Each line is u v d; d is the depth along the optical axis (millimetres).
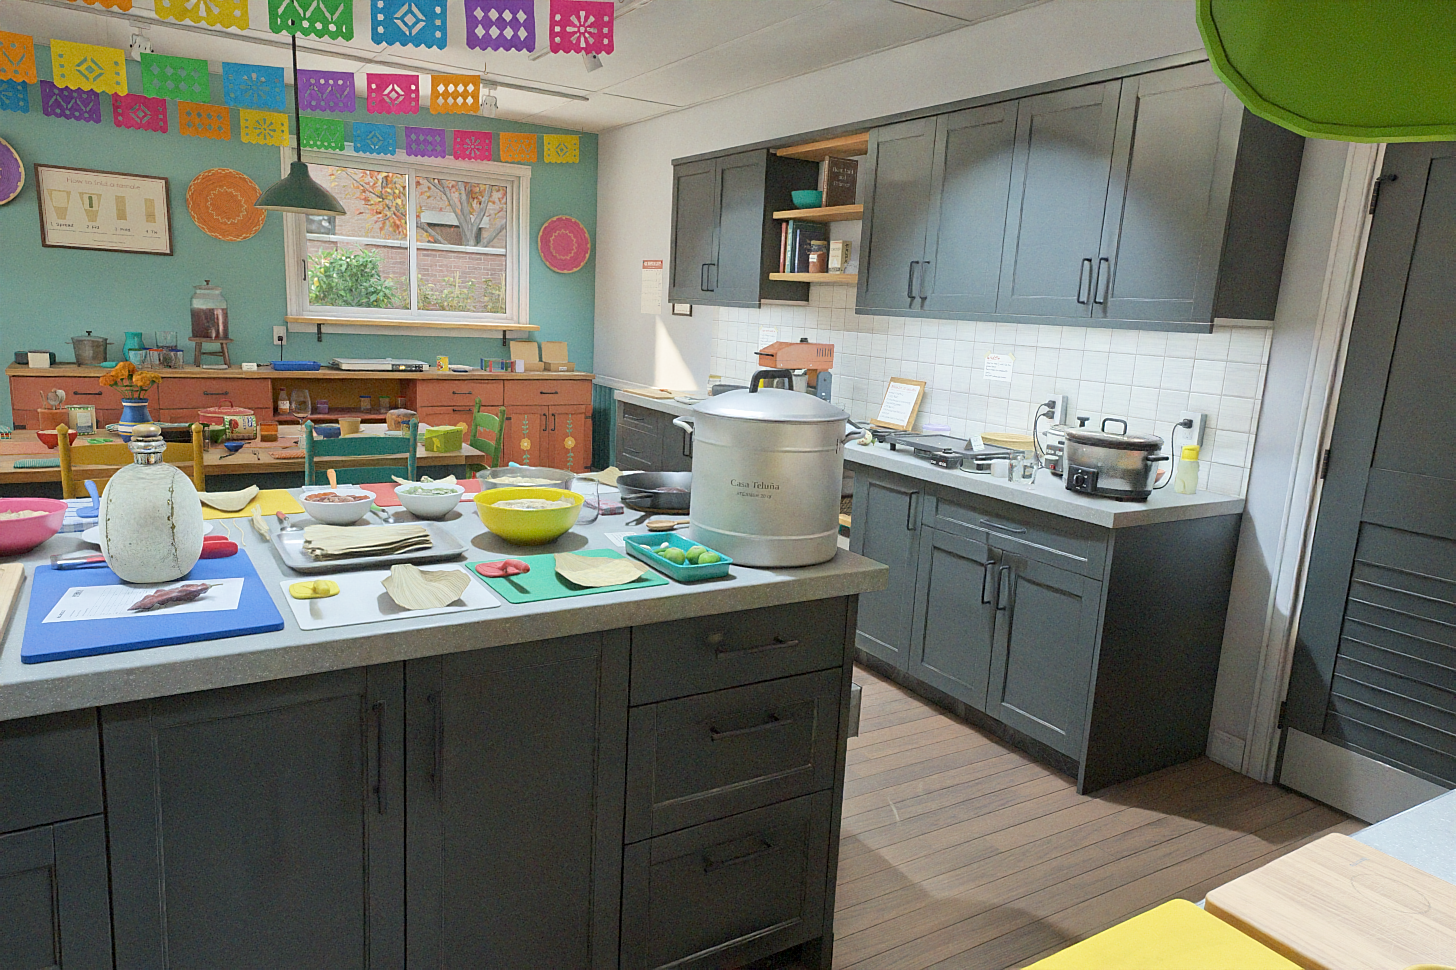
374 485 2428
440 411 6464
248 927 1456
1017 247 3471
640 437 5442
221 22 3154
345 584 1623
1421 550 2748
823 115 4891
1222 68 328
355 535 1831
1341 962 801
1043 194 3367
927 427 4106
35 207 5549
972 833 2736
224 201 6004
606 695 1696
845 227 4791
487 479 2248
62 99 5388
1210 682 3250
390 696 1493
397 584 1627
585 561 1823
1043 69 3733
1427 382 2713
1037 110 3363
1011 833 2748
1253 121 2793
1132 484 2951
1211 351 3209
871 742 3269
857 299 4235
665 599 1670
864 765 3103
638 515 2265
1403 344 2757
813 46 4473
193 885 1403
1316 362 2933
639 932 1834
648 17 4153
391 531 1861
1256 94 325
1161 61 2952
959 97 4105
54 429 3784
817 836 2033
